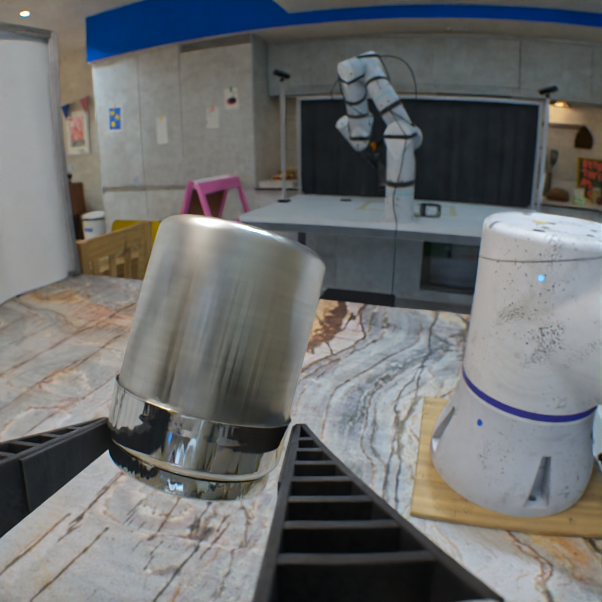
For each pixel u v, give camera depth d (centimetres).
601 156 264.4
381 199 252.0
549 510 36.4
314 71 284.8
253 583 33.1
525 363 34.9
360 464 48.0
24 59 94.9
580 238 30.6
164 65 290.3
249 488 12.9
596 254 29.4
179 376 11.9
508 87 244.8
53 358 73.0
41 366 70.0
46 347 77.3
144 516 40.2
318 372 68.8
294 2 222.5
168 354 12.1
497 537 36.0
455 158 237.6
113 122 321.4
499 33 232.5
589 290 30.2
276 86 297.7
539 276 32.3
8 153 97.6
